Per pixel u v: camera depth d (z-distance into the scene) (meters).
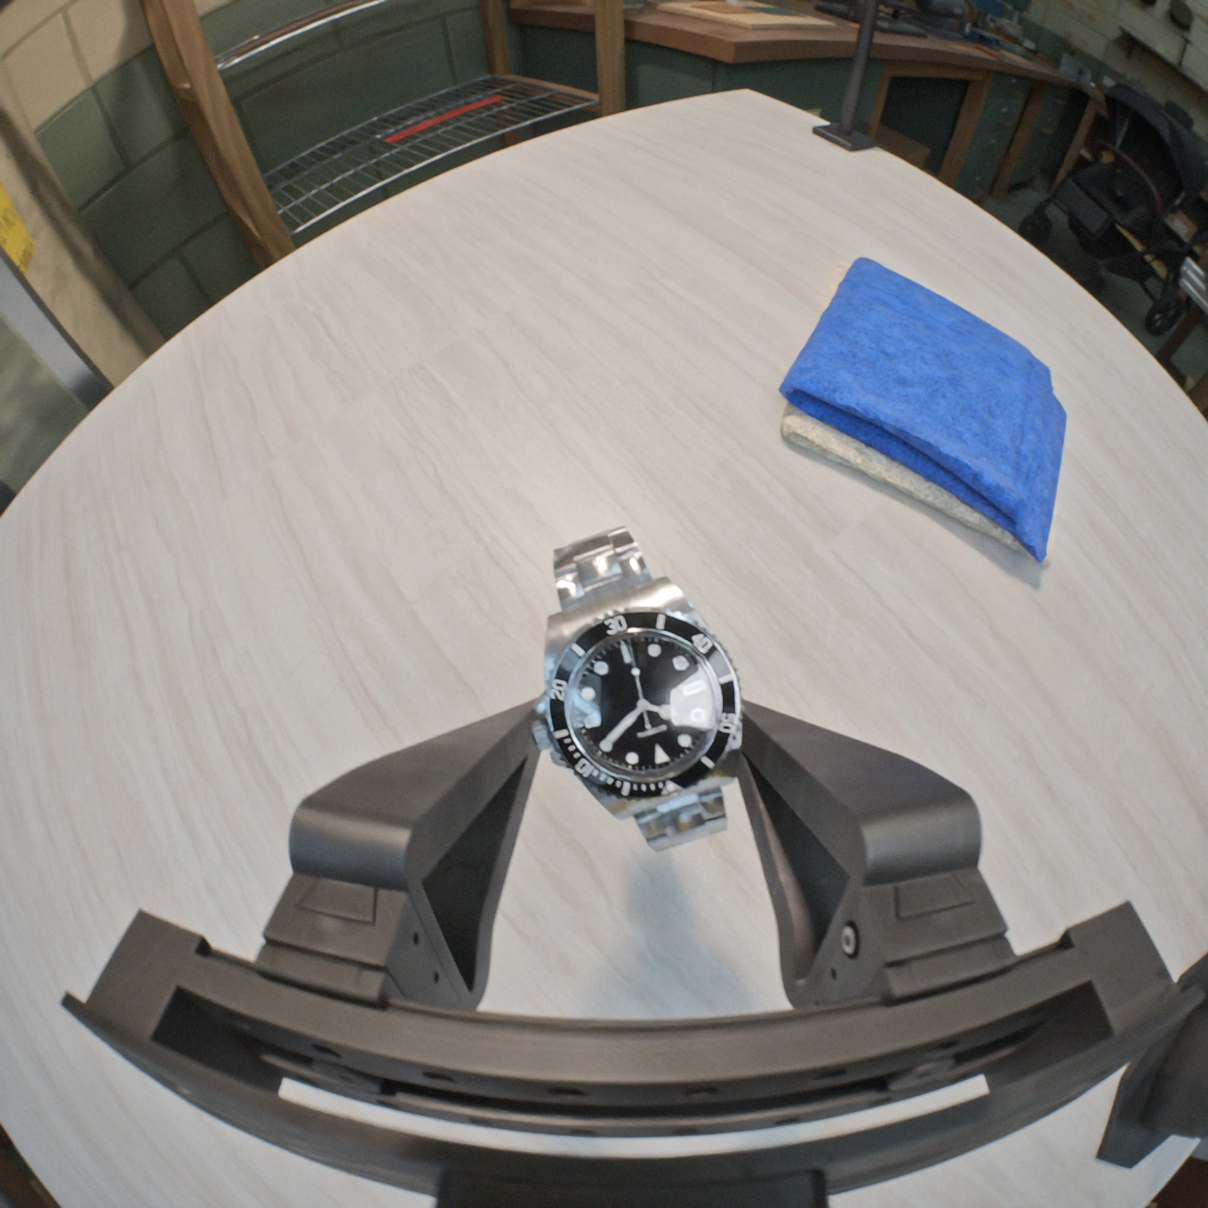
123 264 0.653
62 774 0.253
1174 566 0.288
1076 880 0.220
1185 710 0.248
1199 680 0.254
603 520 0.307
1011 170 1.712
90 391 0.395
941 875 0.064
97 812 0.245
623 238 0.405
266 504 0.320
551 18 0.692
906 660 0.274
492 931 0.100
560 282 0.383
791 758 0.093
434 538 0.306
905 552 0.296
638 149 0.475
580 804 0.254
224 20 0.399
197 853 0.241
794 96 0.741
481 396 0.343
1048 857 0.228
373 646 0.284
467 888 0.099
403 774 0.086
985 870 0.230
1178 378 1.275
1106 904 0.210
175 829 0.245
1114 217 1.170
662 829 0.123
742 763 0.125
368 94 0.744
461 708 0.272
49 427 0.374
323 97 0.688
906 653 0.275
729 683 0.114
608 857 0.244
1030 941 0.211
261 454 0.336
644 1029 0.053
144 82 0.393
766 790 0.116
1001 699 0.263
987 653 0.273
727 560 0.297
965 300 0.383
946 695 0.266
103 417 0.371
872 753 0.089
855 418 0.299
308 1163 0.168
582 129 0.501
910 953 0.053
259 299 0.406
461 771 0.090
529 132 1.068
